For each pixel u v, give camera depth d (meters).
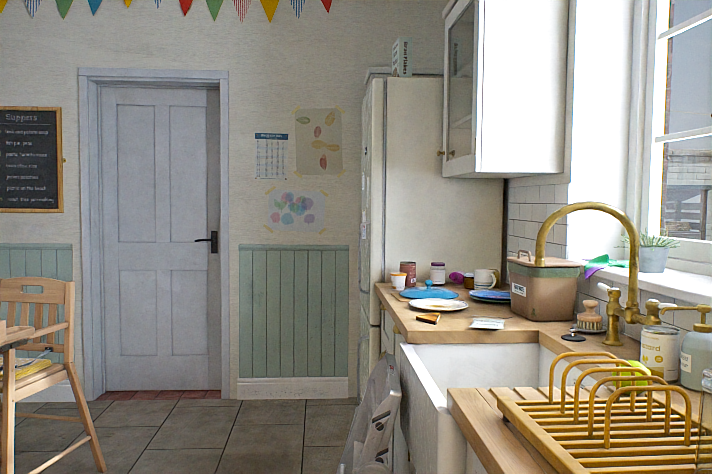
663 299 1.475
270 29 3.575
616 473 0.757
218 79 3.573
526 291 1.849
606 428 0.821
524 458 0.853
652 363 1.223
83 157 3.535
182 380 3.833
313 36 3.594
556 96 2.077
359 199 3.676
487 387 1.720
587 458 0.793
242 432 3.171
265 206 3.640
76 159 3.548
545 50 2.065
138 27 3.523
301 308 3.688
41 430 3.171
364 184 3.052
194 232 3.791
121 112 3.714
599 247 2.061
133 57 3.533
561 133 2.087
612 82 2.026
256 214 3.640
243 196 3.628
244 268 3.648
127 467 2.746
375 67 3.274
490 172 2.129
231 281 3.656
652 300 1.357
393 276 2.433
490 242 2.699
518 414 0.938
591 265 1.824
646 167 1.970
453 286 2.564
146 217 3.766
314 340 3.706
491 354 1.716
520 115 2.073
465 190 2.676
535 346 1.723
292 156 3.632
